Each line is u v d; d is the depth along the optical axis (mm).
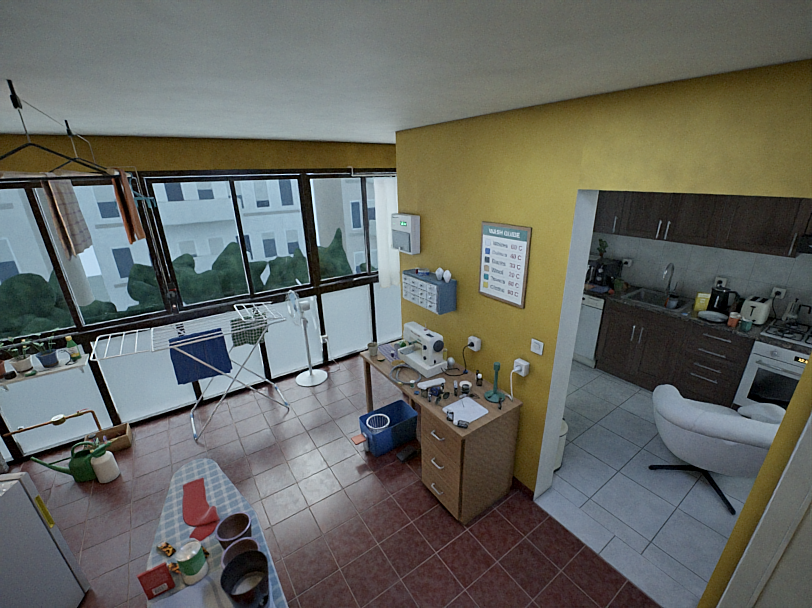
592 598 1849
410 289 2784
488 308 2377
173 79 1181
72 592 1790
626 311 3562
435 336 2494
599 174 1599
